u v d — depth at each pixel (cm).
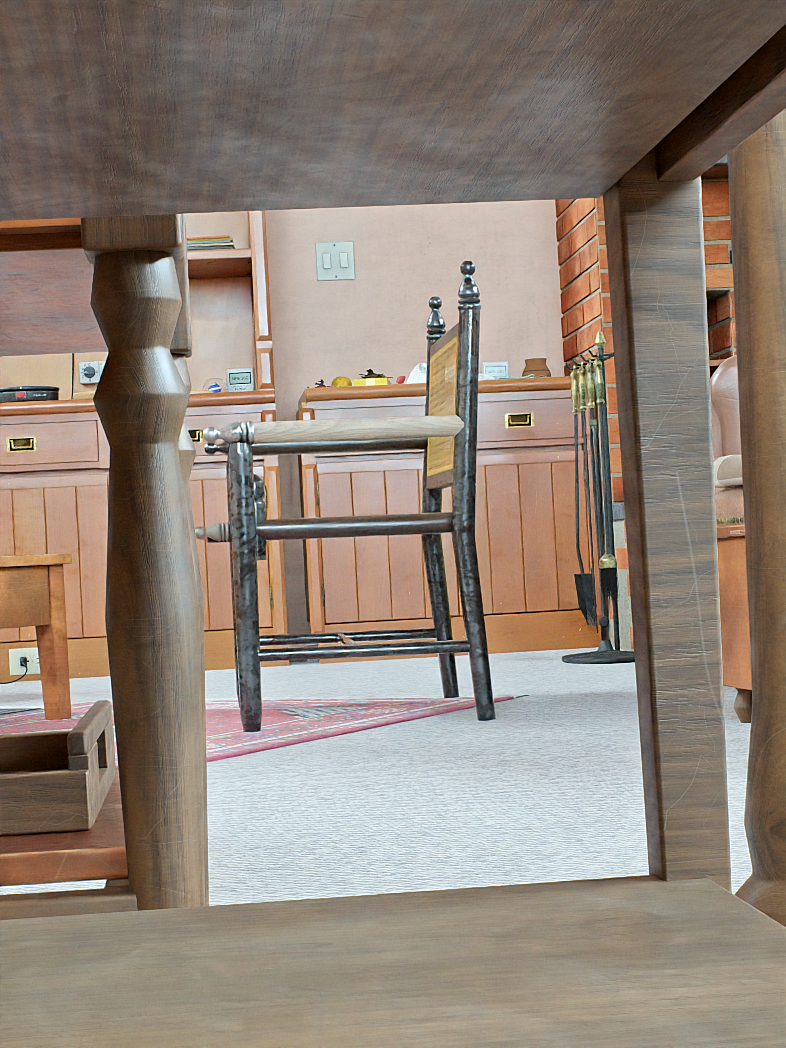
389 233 608.7
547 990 60.4
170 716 91.9
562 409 567.1
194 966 66.8
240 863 198.8
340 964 65.9
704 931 68.0
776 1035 53.4
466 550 346.7
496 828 213.8
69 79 56.9
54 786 102.7
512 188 78.3
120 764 92.9
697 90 62.7
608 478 504.9
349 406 561.3
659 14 53.3
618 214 78.9
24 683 540.8
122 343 92.6
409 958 66.2
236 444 343.5
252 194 76.5
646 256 78.6
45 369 597.4
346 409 561.3
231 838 217.1
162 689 91.8
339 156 70.1
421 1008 58.9
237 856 203.7
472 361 347.4
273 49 54.8
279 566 557.9
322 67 57.2
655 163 78.7
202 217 602.7
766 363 115.1
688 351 78.7
